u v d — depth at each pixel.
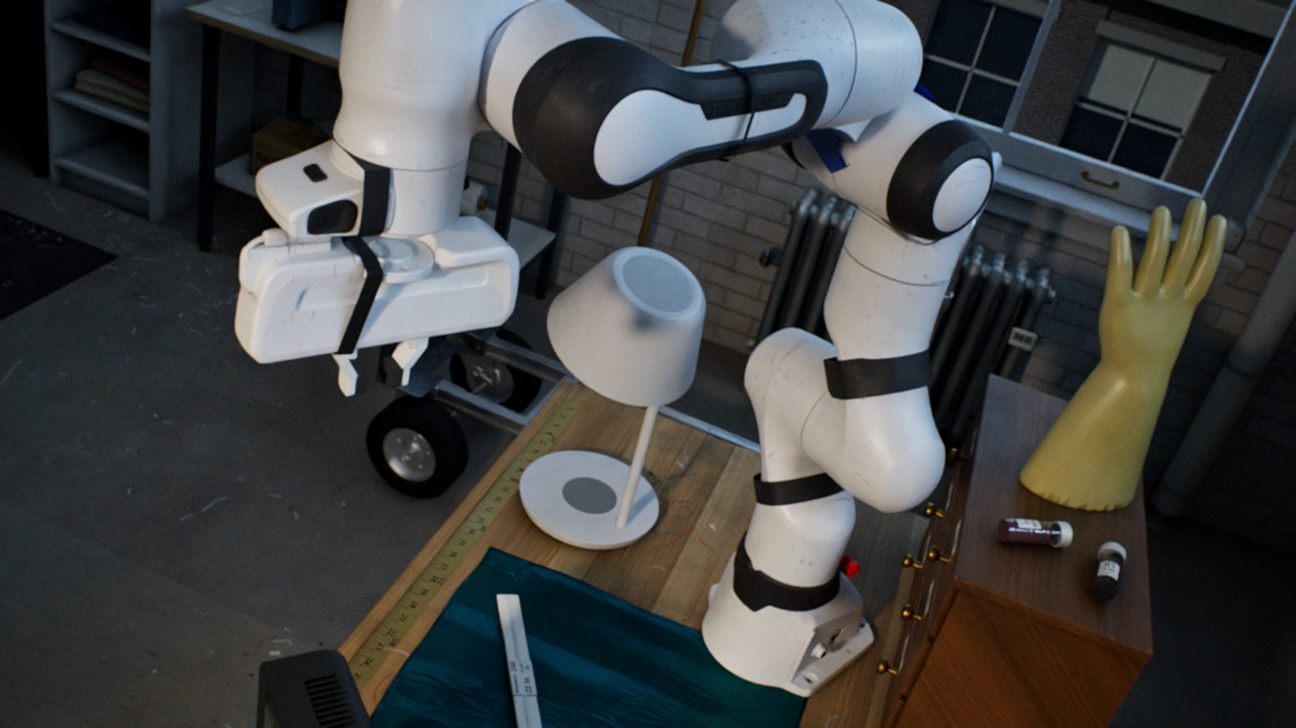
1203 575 3.352
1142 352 1.228
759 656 1.357
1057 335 3.496
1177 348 1.241
